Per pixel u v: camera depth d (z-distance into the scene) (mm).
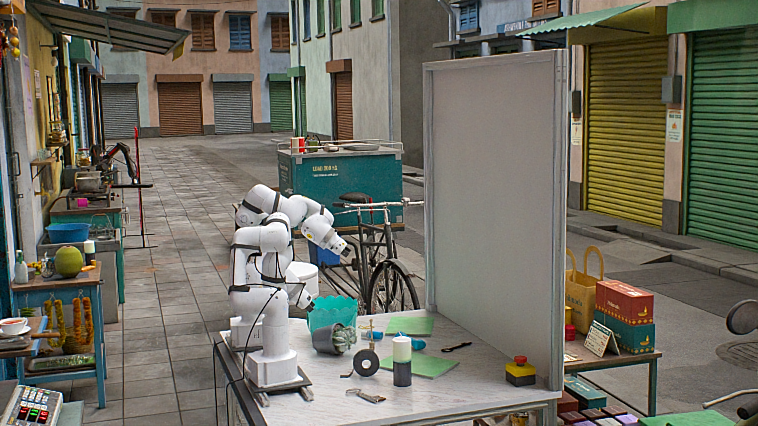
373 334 2970
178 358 5487
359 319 3245
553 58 2306
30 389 2523
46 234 6656
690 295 6853
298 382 2477
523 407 2421
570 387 3538
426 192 3284
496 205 2769
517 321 2680
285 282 2673
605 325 3250
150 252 9251
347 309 2959
